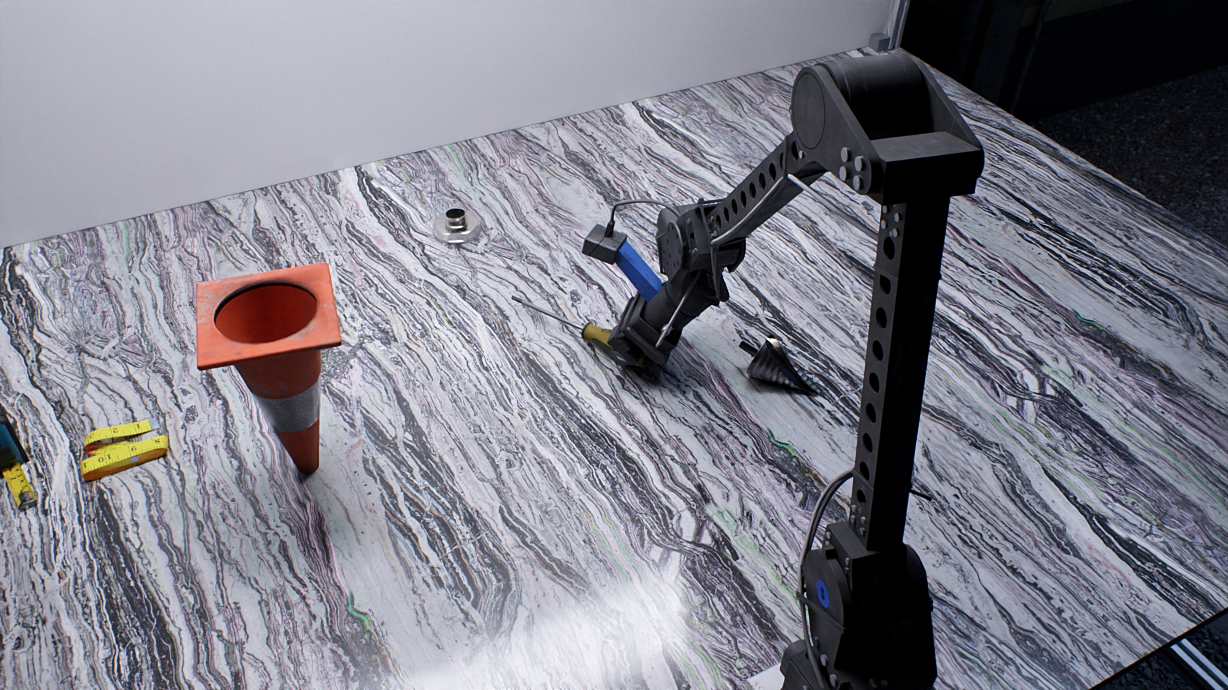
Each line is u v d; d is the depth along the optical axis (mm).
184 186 1491
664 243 1129
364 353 1273
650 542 1061
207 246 1435
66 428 1163
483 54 1594
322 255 1426
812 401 1228
